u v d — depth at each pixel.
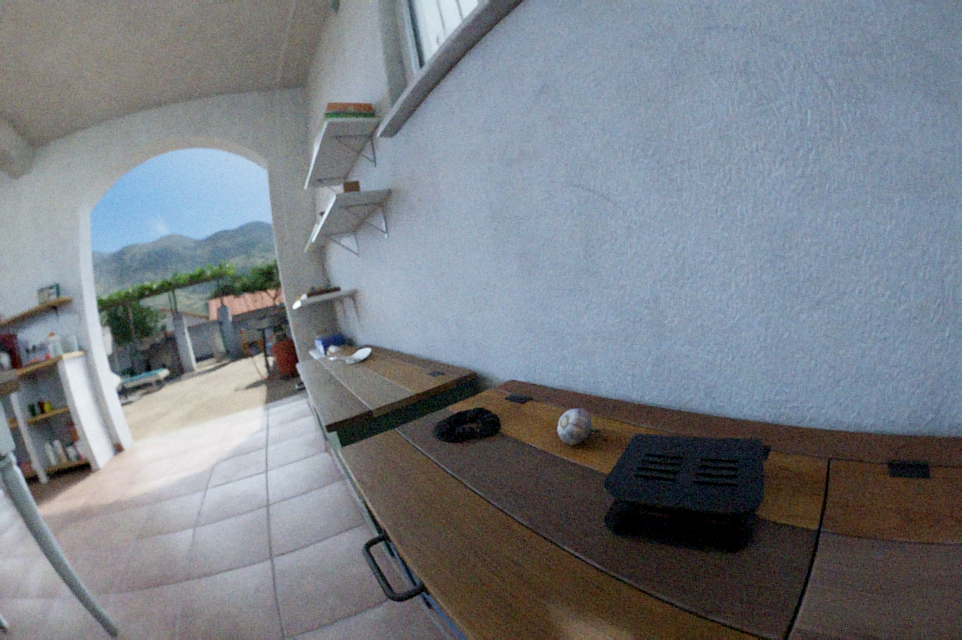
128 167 1.638
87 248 1.447
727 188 0.343
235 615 0.471
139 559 0.548
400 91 1.073
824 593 0.091
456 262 0.925
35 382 0.958
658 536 0.233
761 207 0.312
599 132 0.477
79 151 1.166
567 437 0.430
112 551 0.520
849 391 0.243
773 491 0.220
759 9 0.198
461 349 1.018
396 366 1.160
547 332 0.699
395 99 1.063
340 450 0.548
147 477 1.170
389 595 0.230
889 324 0.190
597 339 0.594
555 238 0.620
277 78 2.136
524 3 0.485
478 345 0.933
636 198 0.462
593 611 0.178
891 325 0.188
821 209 0.245
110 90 1.053
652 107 0.390
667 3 0.293
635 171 0.450
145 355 5.379
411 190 1.049
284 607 0.541
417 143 0.951
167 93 1.547
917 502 0.081
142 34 0.841
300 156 2.504
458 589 0.227
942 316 0.120
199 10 0.987
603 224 0.525
